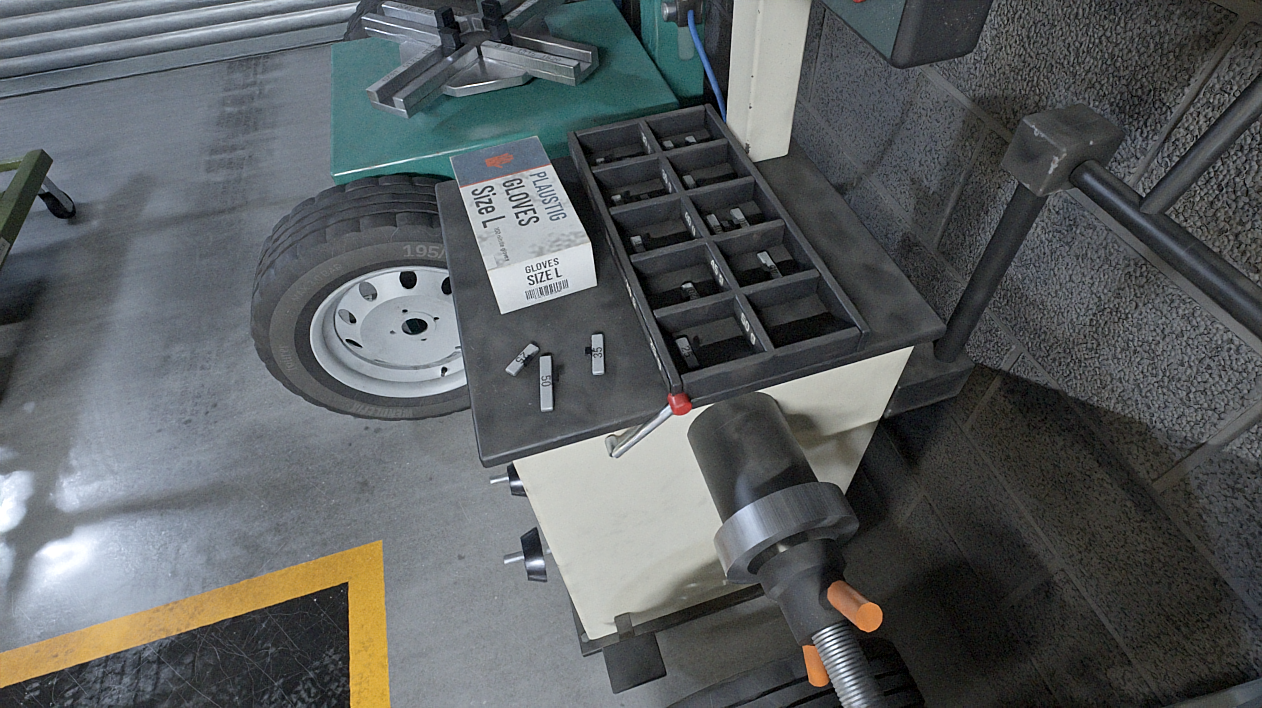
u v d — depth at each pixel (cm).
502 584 136.7
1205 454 68.4
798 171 89.4
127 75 281.8
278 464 157.1
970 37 50.6
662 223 83.4
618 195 86.4
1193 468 70.0
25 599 138.2
